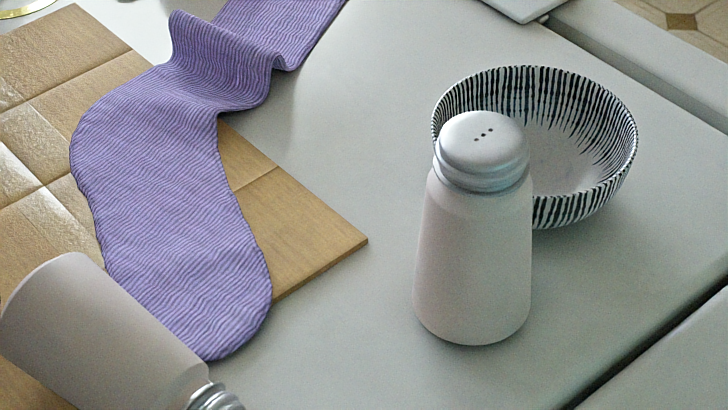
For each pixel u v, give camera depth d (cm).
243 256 52.2
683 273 51.9
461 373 48.0
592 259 52.8
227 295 50.7
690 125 59.9
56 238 54.2
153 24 68.5
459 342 48.4
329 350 49.1
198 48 62.5
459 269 45.4
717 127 61.7
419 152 58.8
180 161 57.7
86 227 54.7
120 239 53.6
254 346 49.4
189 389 43.0
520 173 43.0
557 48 65.5
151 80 62.9
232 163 58.0
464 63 64.6
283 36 66.6
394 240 54.0
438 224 44.7
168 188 56.2
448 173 42.9
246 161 58.0
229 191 55.9
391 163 58.2
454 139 42.9
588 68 64.0
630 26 67.2
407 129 60.3
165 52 66.2
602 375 48.7
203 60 63.2
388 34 67.0
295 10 68.6
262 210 55.3
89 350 42.9
